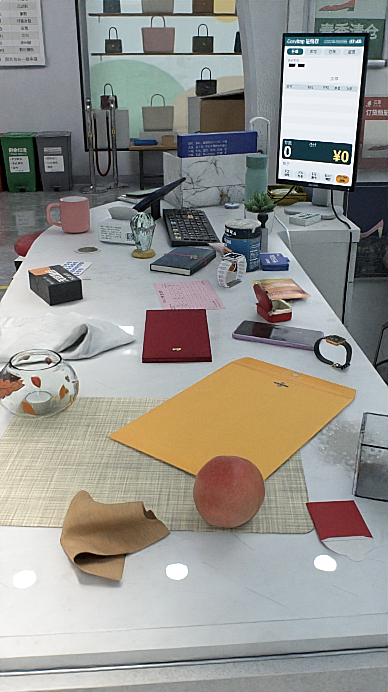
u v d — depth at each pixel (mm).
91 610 632
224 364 1124
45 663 589
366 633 607
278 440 897
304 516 757
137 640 601
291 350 1175
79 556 693
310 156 2059
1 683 579
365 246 2872
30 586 661
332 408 979
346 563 690
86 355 1144
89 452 877
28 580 668
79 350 1133
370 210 2817
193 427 928
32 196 6703
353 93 1918
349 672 595
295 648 606
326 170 2047
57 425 939
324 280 2014
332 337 1109
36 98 6878
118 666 594
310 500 787
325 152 2028
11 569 682
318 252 1975
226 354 1160
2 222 5711
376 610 631
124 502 781
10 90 6825
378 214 2826
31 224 5642
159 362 1128
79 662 592
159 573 678
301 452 880
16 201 6489
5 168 6791
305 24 2500
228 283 1492
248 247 1544
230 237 1545
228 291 1457
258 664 598
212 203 2217
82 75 6847
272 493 796
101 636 605
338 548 708
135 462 856
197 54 7231
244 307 1368
